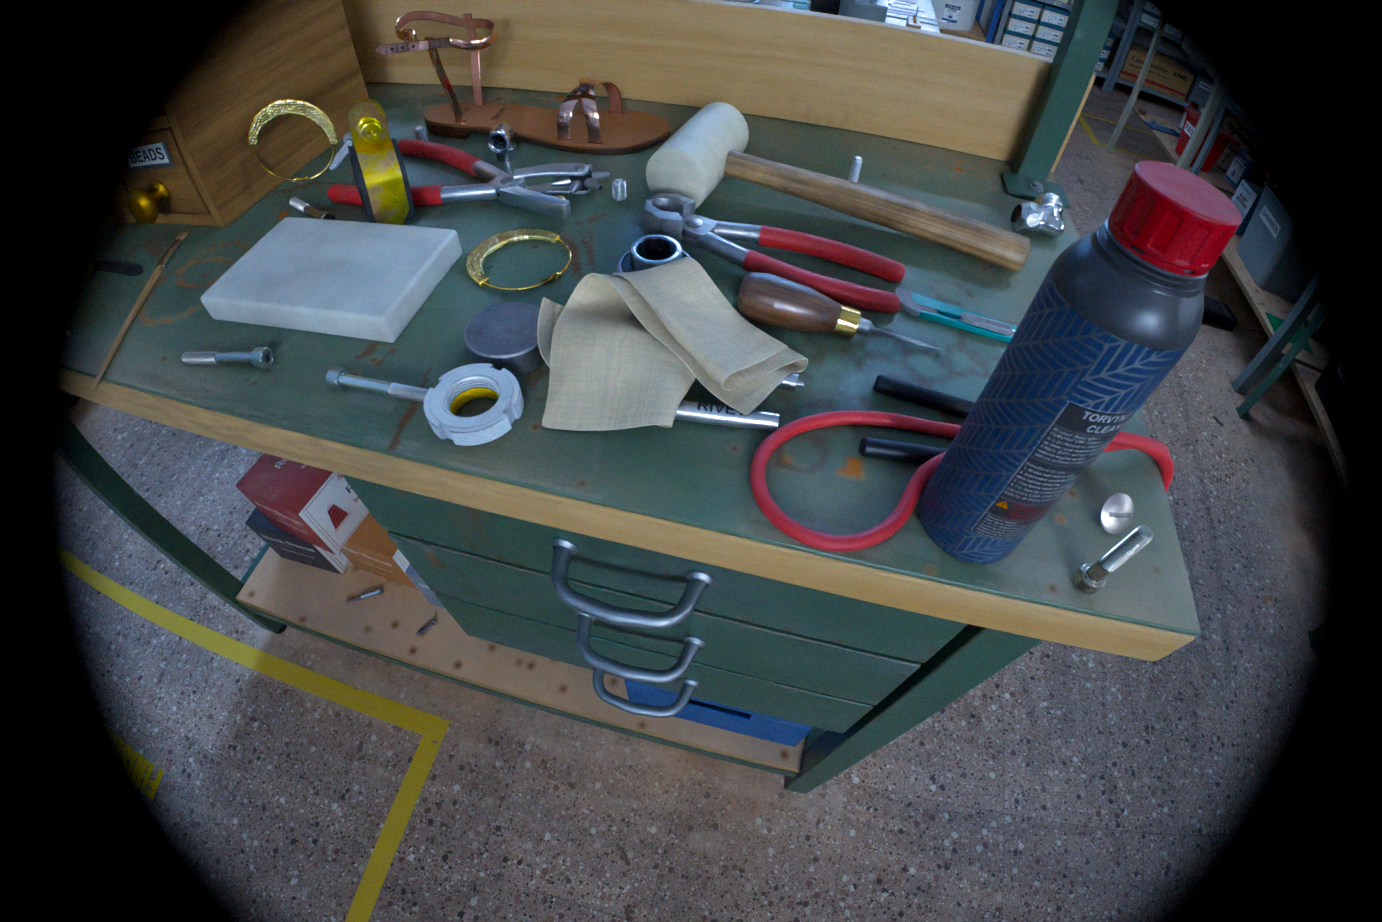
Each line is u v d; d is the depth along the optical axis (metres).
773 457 0.296
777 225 0.431
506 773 0.984
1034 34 3.476
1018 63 0.459
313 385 0.314
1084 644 0.273
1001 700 1.094
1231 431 1.580
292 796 0.927
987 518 0.233
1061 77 0.434
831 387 0.328
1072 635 0.268
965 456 0.229
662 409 0.285
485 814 0.941
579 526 0.298
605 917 0.858
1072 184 2.510
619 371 0.301
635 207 0.439
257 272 0.347
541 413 0.308
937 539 0.262
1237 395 1.683
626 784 0.985
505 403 0.289
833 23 0.475
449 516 0.410
